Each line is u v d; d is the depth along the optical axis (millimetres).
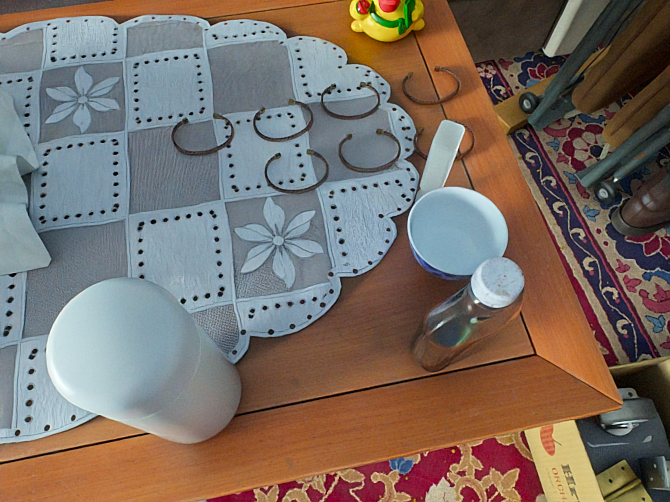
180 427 326
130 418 270
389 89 567
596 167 1022
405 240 485
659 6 790
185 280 462
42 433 405
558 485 779
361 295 460
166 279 464
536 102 1114
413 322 449
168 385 259
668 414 779
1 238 439
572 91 1080
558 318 450
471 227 461
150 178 518
